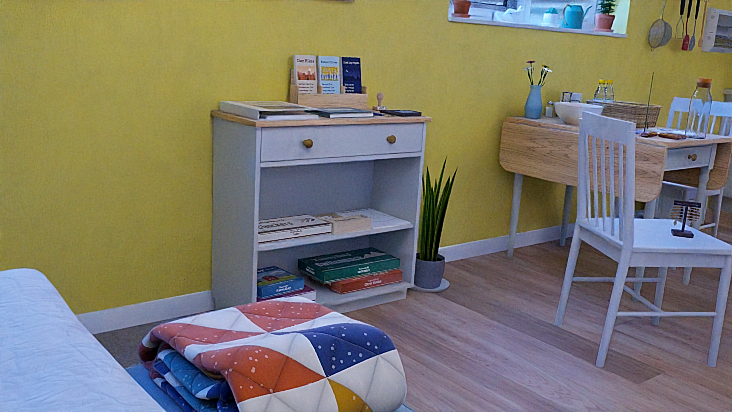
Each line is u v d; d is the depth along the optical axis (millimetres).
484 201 3761
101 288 2542
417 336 2712
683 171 3579
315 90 2860
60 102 2315
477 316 2952
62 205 2392
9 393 934
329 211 3082
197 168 2675
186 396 1176
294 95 2802
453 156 3536
